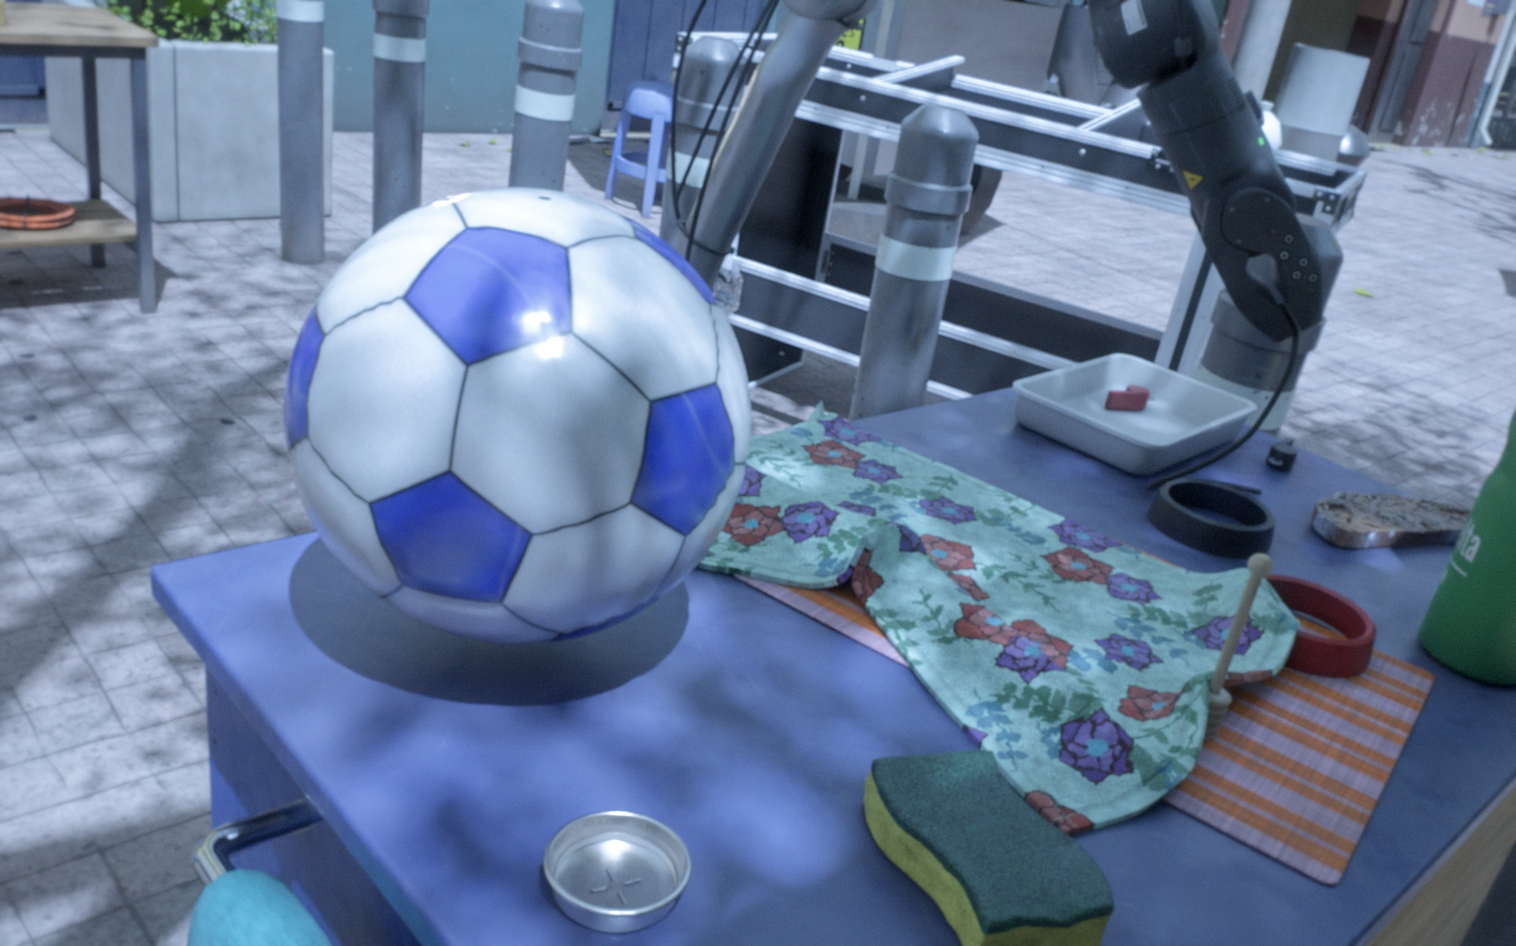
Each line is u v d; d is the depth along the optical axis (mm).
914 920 524
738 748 608
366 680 609
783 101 1018
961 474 953
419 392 502
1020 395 1075
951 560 818
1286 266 896
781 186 3202
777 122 1029
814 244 3383
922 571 769
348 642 634
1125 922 544
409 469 508
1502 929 1456
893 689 678
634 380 522
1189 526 913
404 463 508
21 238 2837
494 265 517
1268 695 737
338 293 537
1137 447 1010
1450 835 643
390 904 559
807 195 3347
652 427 527
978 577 802
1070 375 1145
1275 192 885
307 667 610
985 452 1019
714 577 757
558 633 579
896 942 511
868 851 557
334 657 621
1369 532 958
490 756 573
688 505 552
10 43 2598
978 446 1029
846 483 905
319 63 3373
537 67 2567
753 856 542
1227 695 678
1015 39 5240
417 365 503
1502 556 769
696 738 610
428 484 510
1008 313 3173
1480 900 1075
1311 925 562
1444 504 1046
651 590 575
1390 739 715
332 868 604
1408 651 823
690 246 1009
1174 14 837
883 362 1994
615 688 636
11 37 2593
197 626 627
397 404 504
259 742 648
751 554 779
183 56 3545
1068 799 610
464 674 626
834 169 3289
